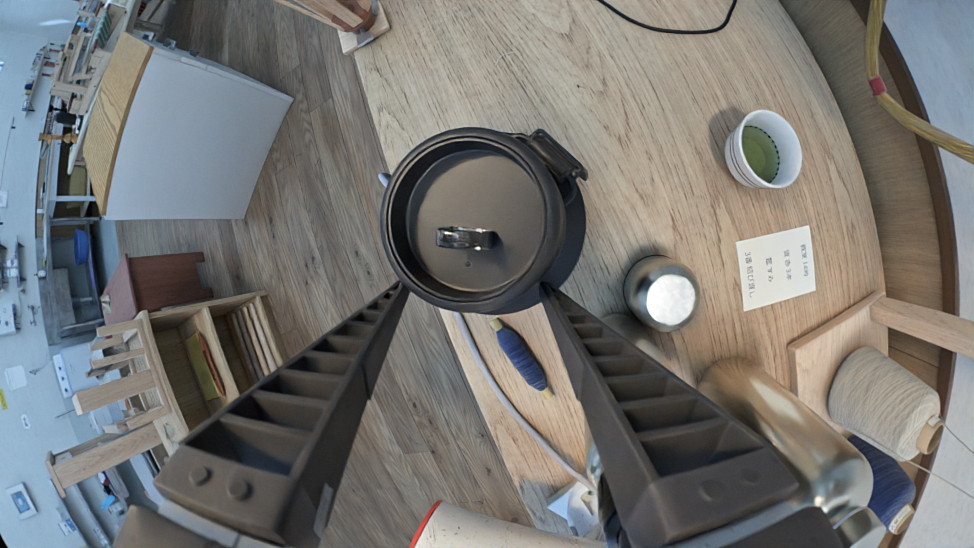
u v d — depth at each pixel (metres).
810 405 0.272
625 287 0.326
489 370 0.373
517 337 0.351
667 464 0.064
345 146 1.278
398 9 0.364
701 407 0.071
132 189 0.777
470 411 1.248
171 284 1.284
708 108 0.300
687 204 0.316
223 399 1.085
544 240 0.127
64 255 1.769
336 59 1.266
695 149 0.309
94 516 1.031
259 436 0.057
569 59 0.328
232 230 1.466
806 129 0.272
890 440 0.140
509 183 0.140
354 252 1.300
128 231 1.858
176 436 0.787
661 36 0.303
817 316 0.285
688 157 0.311
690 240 0.318
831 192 0.270
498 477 1.249
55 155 1.370
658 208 0.323
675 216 0.319
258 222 1.415
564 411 0.358
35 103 1.090
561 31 0.326
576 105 0.331
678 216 0.319
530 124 0.343
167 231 1.651
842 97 0.253
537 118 0.341
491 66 0.346
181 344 1.125
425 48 0.360
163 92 0.719
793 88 0.270
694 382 0.325
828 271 0.279
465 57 0.351
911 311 0.177
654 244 0.326
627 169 0.326
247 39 1.397
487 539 0.205
